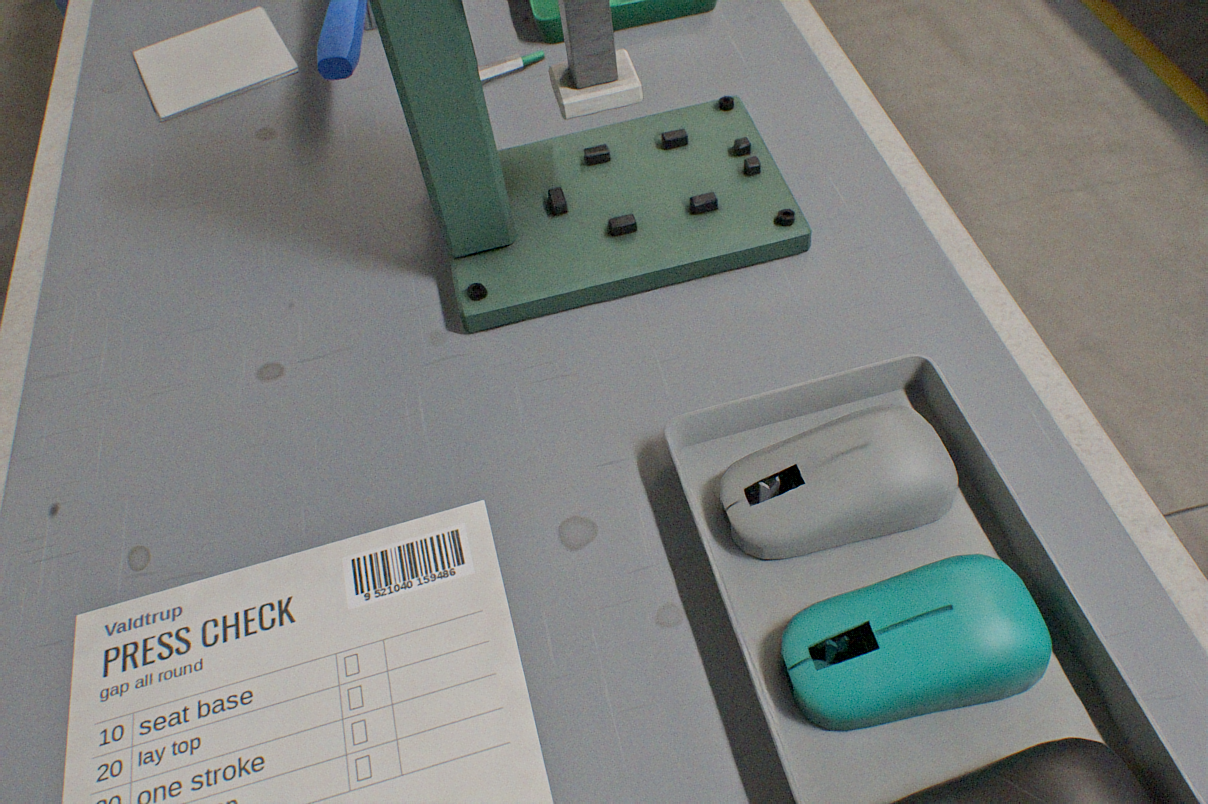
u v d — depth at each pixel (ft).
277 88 2.766
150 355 2.182
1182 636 1.567
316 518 1.874
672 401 1.956
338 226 2.381
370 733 1.602
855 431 1.707
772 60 2.608
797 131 2.420
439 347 2.107
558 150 2.365
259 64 2.826
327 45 2.445
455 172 1.999
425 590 1.750
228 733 1.627
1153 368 5.442
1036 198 6.337
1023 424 1.839
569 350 2.065
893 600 1.526
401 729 1.601
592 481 1.860
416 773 1.555
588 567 1.751
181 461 1.991
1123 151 6.519
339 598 1.758
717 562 1.716
